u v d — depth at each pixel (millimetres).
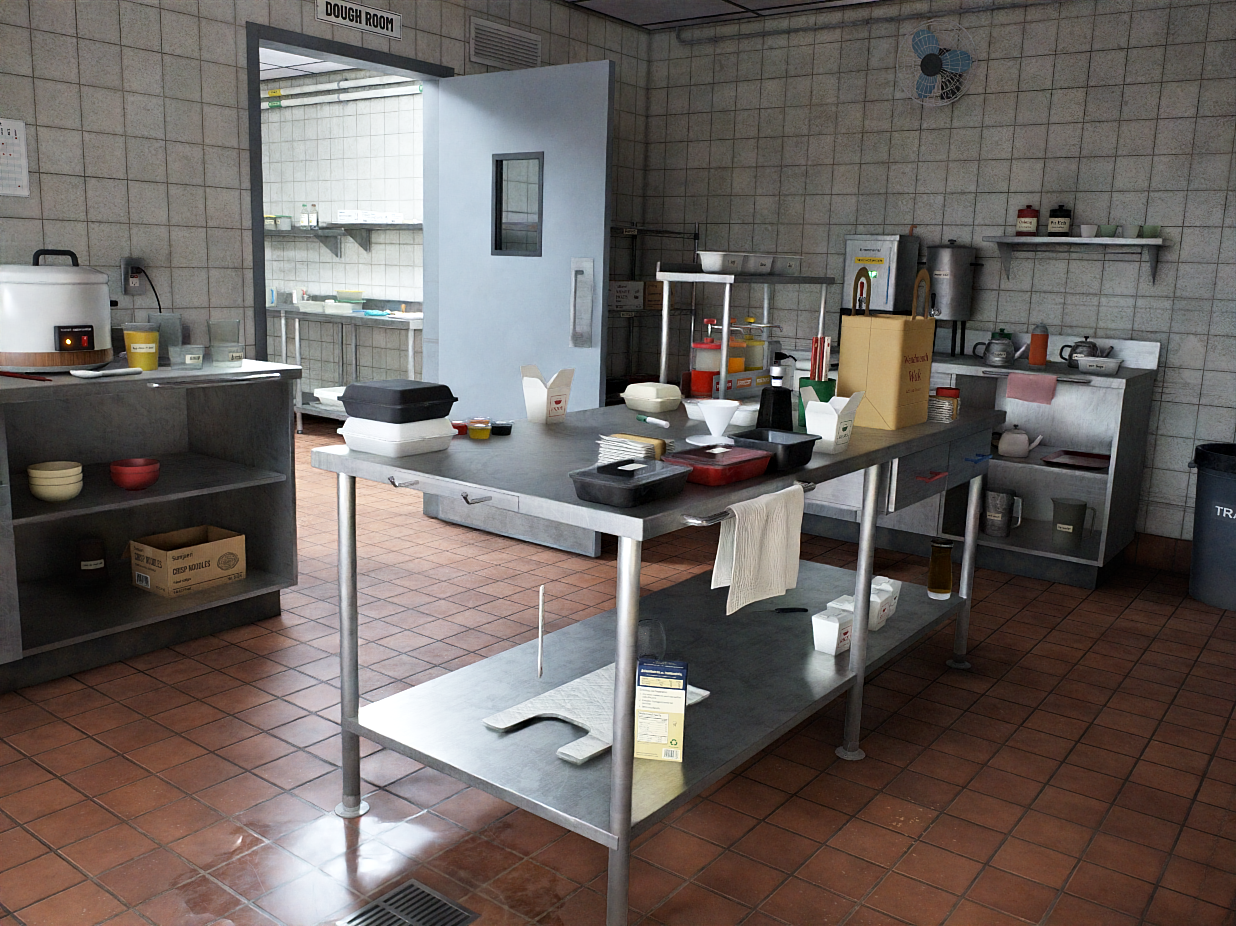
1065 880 2262
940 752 2852
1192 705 3220
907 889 2212
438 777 2625
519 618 3811
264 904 2088
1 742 2727
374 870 2218
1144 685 3368
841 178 5419
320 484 5910
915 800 2588
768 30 5558
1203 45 4376
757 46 5608
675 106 5963
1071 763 2810
